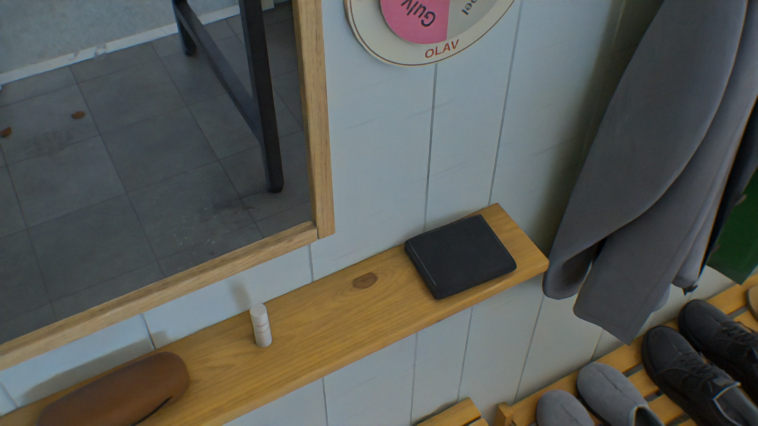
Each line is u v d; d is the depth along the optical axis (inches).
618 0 34.50
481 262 37.05
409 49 29.57
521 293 49.59
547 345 57.75
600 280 41.64
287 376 33.71
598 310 42.97
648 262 38.66
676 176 34.13
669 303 65.07
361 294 36.64
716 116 32.69
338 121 30.80
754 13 29.62
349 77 29.50
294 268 35.83
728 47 29.96
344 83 29.58
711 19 29.73
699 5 29.97
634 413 57.17
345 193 34.03
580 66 36.40
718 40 29.93
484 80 33.59
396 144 33.53
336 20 27.35
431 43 29.60
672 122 32.72
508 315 50.83
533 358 58.10
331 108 30.12
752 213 42.63
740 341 61.09
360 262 37.91
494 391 58.64
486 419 61.83
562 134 39.53
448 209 38.93
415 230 38.72
